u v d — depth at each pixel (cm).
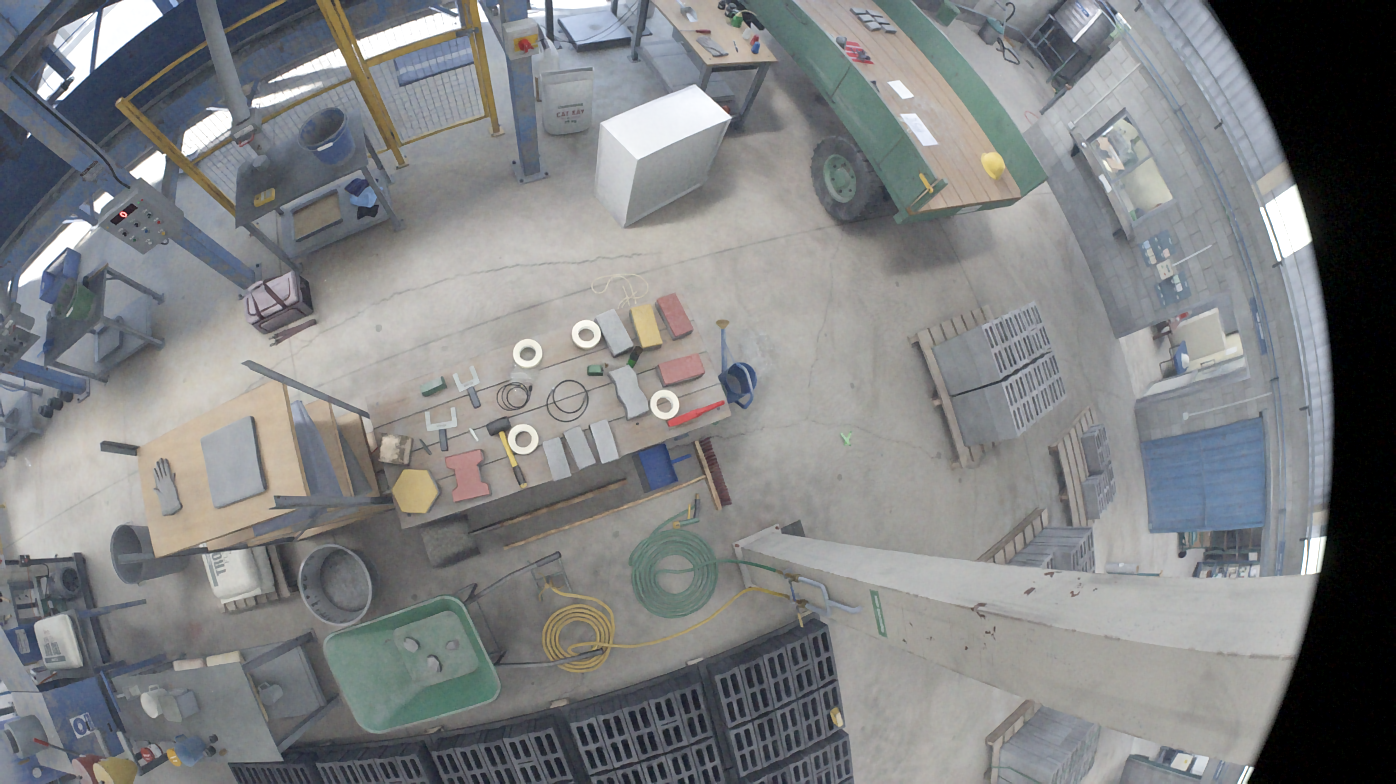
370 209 294.1
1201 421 172.9
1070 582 67.0
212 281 310.8
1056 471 284.1
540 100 328.9
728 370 287.7
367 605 247.7
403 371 297.9
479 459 203.6
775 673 241.1
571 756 249.4
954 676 261.6
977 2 330.8
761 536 280.3
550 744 239.5
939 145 233.9
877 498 284.2
